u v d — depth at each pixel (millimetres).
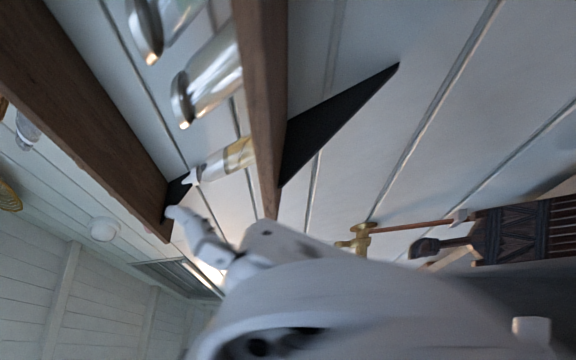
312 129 317
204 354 71
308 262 57
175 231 846
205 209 652
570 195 206
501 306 515
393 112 309
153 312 2050
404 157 377
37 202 877
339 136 358
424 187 414
